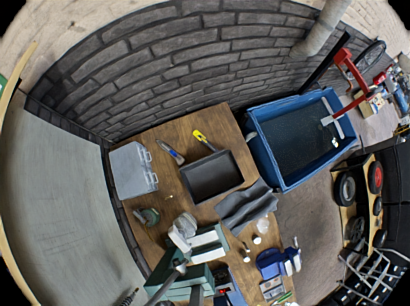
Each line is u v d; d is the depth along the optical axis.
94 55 0.260
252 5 0.268
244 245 0.543
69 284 0.119
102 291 0.206
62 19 0.098
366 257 0.705
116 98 0.465
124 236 0.524
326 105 0.642
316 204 1.431
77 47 0.200
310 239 1.322
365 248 0.946
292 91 1.016
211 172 0.654
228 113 0.724
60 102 0.310
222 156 0.671
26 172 0.153
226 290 0.394
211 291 0.249
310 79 0.675
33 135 0.199
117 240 0.444
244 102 0.948
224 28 0.349
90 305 0.121
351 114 1.739
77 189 0.355
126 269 0.385
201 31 0.343
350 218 1.276
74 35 0.163
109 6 0.154
